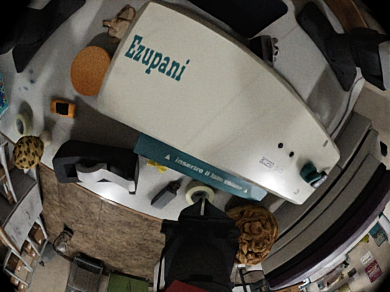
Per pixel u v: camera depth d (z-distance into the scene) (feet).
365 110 1.115
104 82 0.414
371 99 0.866
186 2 0.494
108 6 0.442
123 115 0.462
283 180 0.670
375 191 0.564
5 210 2.051
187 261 0.365
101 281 7.812
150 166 0.893
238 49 0.395
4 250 2.288
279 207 1.345
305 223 1.028
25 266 2.992
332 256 0.795
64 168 0.640
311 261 0.799
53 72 0.544
